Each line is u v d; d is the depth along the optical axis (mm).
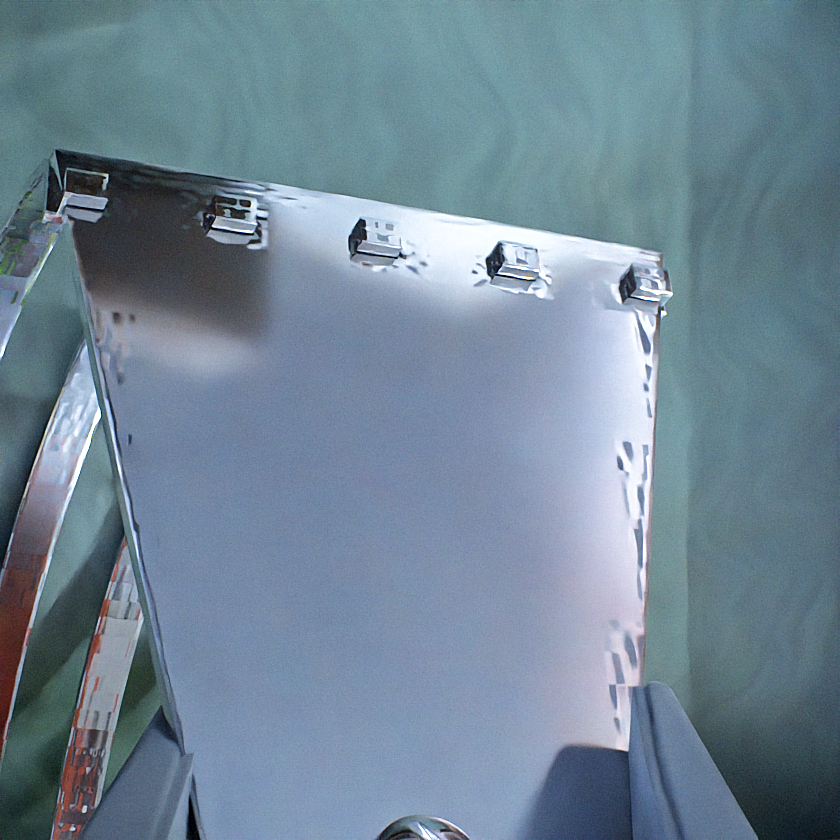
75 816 293
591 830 173
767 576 309
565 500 196
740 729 334
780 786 346
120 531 283
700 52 244
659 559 303
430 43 238
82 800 293
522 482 196
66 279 253
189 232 201
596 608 189
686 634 315
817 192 261
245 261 201
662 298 217
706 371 279
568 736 179
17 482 274
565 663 184
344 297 203
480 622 183
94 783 293
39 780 316
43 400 265
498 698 179
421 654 179
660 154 253
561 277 215
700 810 156
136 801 158
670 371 278
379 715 174
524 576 188
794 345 278
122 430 184
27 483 271
